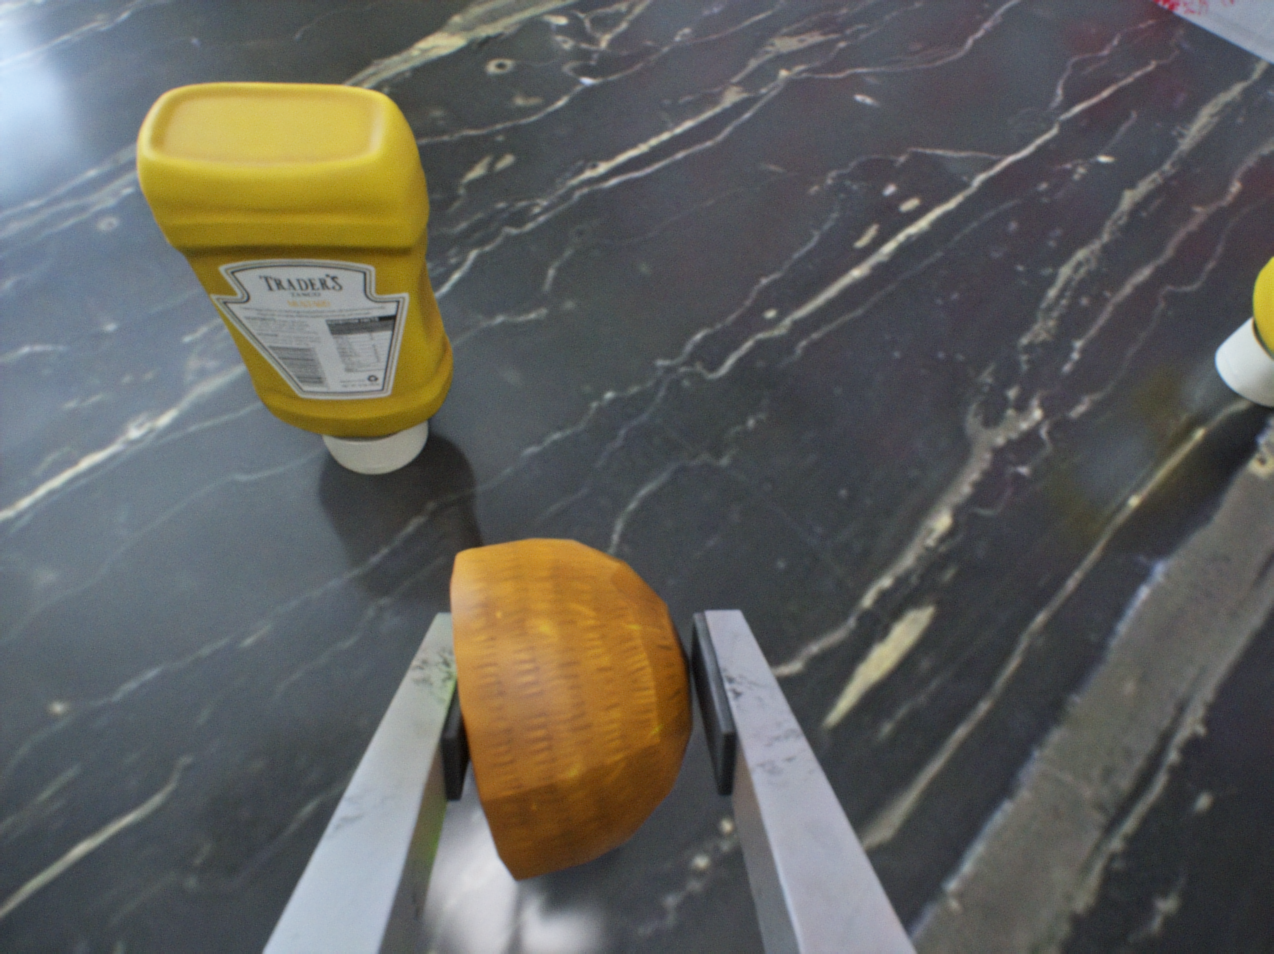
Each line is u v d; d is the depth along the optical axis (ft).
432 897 0.809
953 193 1.433
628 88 1.519
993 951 0.822
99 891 0.790
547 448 1.093
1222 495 1.138
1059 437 1.169
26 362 1.101
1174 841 0.891
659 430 1.123
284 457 1.055
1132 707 0.967
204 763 0.857
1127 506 1.116
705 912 0.821
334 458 1.060
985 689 0.965
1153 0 1.832
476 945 0.791
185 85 1.426
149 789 0.840
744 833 0.335
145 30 1.498
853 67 1.610
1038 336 1.270
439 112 1.441
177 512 1.004
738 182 1.405
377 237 0.710
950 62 1.645
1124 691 0.977
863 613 1.004
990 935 0.830
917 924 0.830
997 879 0.858
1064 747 0.936
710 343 1.211
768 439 1.129
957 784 0.905
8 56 1.430
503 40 1.568
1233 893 0.868
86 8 1.519
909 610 1.011
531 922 0.805
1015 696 0.963
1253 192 1.500
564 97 1.490
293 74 1.465
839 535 1.058
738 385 1.174
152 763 0.853
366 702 0.903
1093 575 1.056
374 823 0.292
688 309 1.243
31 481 1.010
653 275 1.274
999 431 1.167
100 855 0.806
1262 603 1.054
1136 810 0.906
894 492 1.099
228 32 1.514
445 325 1.190
